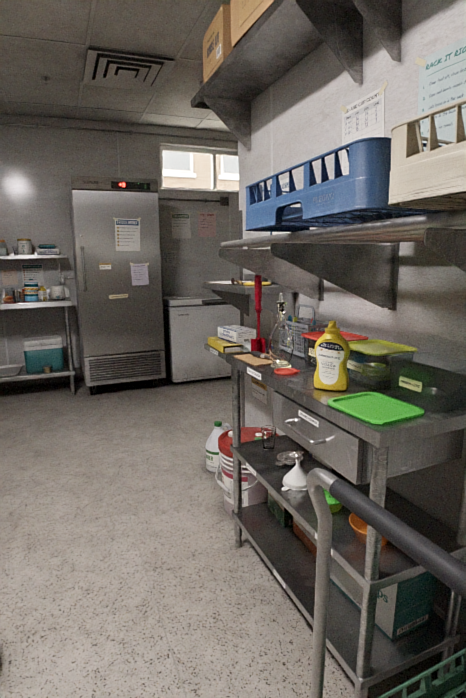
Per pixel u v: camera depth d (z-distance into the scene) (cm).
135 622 143.8
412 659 109.2
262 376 140.5
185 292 487.4
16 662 126.8
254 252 162.6
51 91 345.0
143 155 444.9
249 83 197.1
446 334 120.0
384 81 132.1
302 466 157.0
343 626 120.8
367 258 132.0
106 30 255.0
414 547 43.9
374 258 133.0
